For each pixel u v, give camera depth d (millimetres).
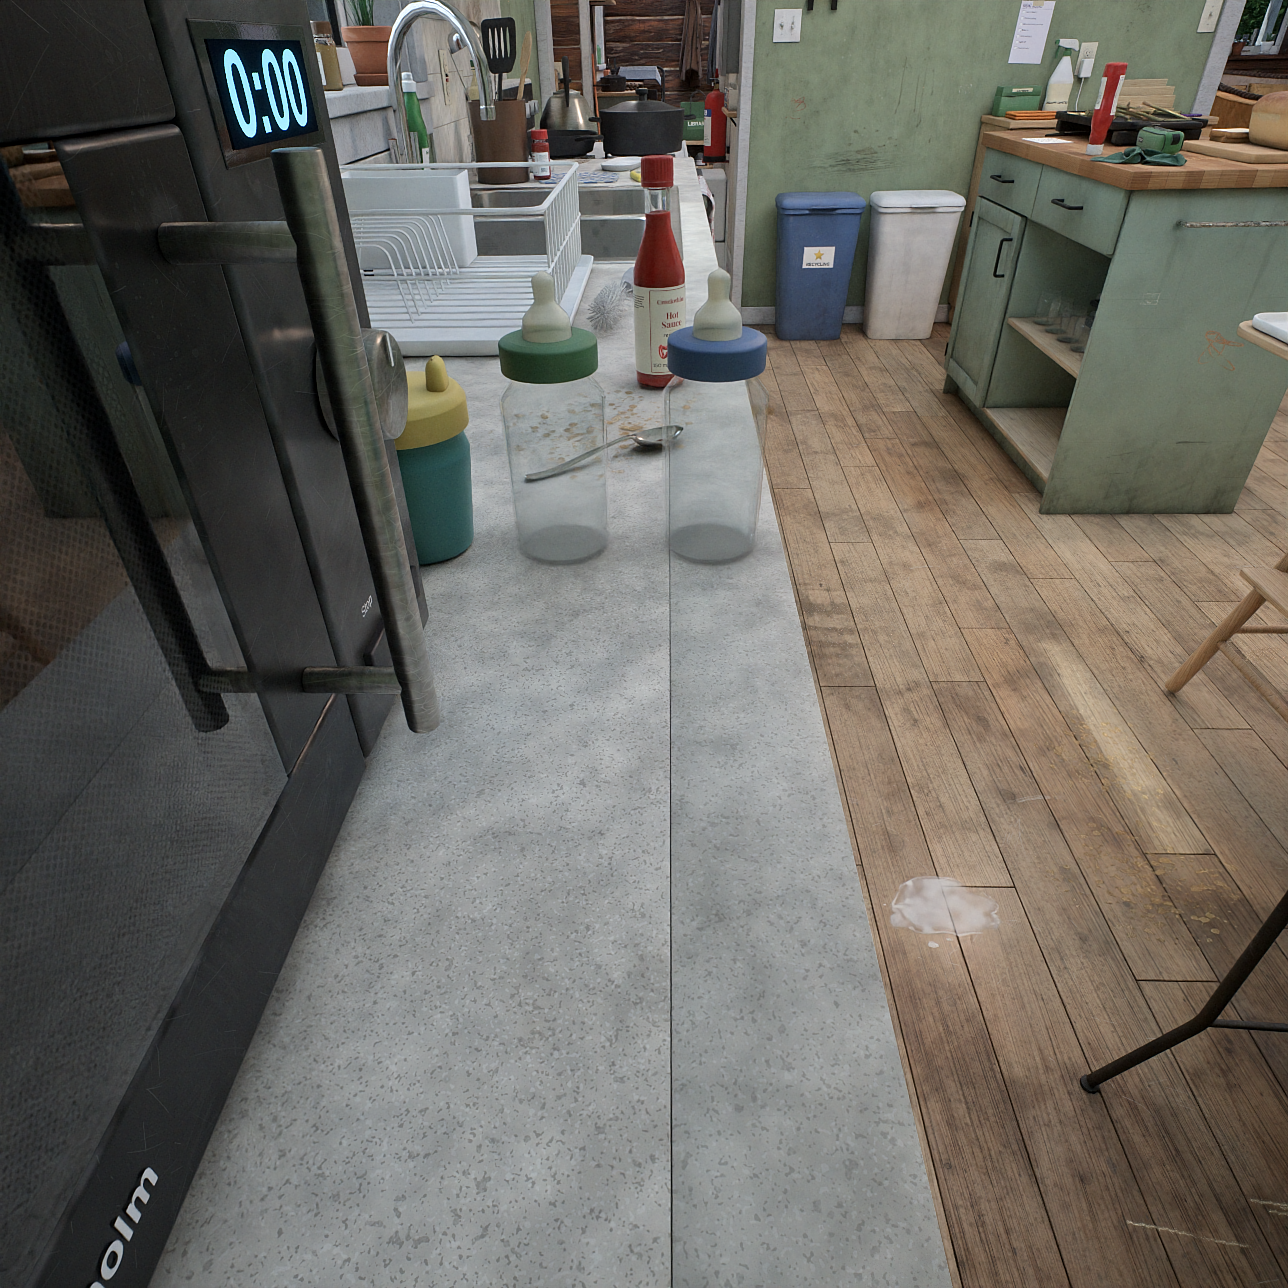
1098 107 2195
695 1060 261
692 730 387
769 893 312
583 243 1581
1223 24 3539
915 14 3560
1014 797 1585
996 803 1573
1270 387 2287
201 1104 225
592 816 345
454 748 380
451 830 340
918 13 3557
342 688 286
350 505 329
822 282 3894
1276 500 2577
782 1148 240
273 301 265
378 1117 249
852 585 2215
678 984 282
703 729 387
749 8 3548
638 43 7665
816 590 2198
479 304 961
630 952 292
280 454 273
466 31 1323
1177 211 2044
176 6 213
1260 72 7664
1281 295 2149
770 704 401
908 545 2386
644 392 769
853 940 295
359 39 1651
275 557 266
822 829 337
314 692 288
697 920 303
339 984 284
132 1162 196
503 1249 221
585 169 2206
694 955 291
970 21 3569
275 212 266
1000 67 3659
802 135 3827
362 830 341
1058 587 2189
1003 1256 987
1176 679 1791
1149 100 3585
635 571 506
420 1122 247
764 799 351
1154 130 2265
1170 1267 976
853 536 2437
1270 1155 1072
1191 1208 1025
